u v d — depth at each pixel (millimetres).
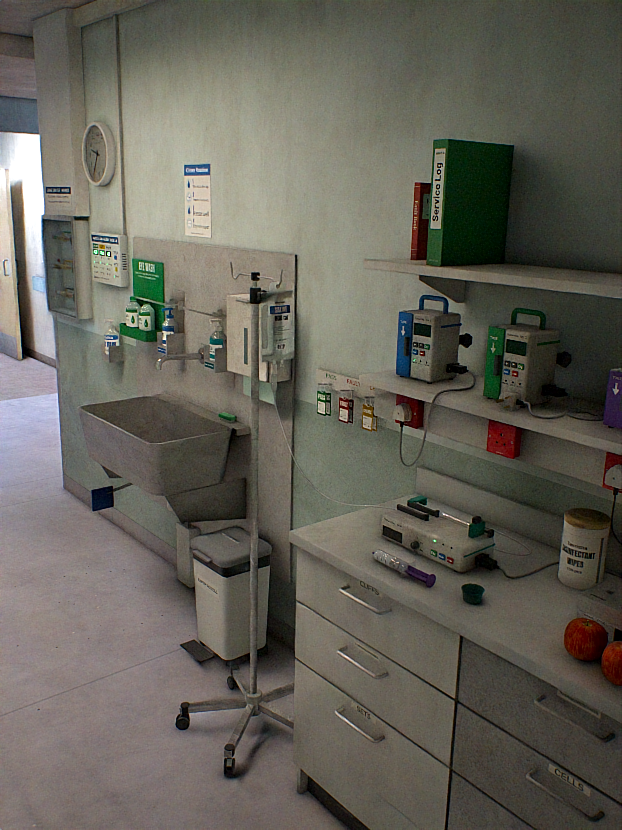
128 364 4147
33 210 8441
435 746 1978
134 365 4096
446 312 2225
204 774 2613
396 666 2048
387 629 2055
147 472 3142
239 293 3247
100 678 3117
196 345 3568
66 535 4411
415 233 2230
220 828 2391
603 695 1560
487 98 2201
